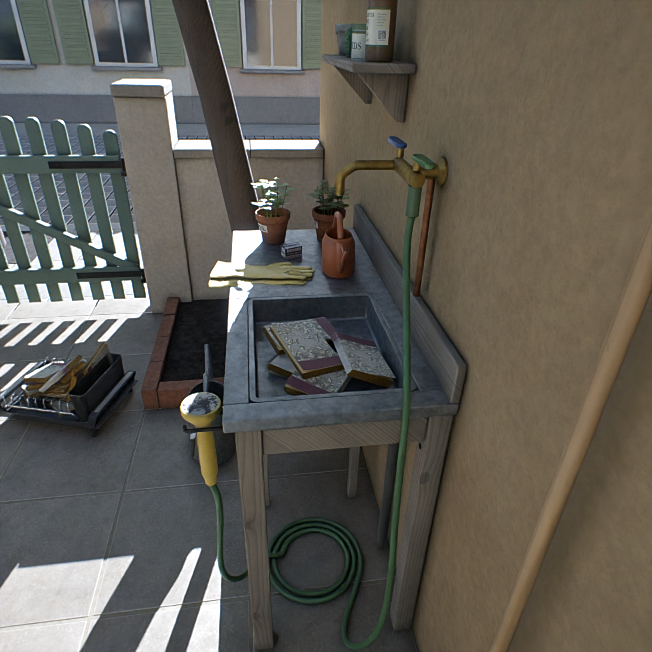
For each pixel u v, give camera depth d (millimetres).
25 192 2519
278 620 1398
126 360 2476
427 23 1038
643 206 489
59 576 1493
